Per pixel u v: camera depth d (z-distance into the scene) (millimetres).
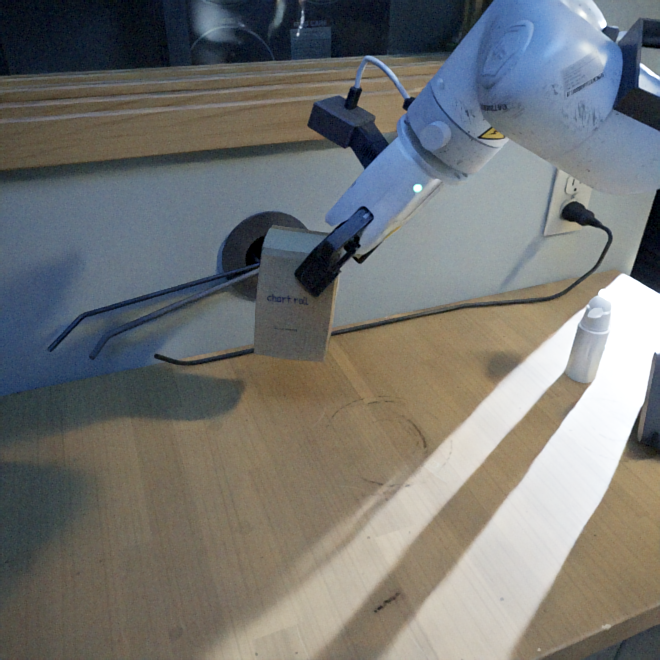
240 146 646
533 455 630
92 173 617
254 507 568
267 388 717
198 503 571
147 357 751
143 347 742
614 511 570
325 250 495
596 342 701
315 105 508
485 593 497
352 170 725
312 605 486
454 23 3224
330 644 460
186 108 606
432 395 710
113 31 2637
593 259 962
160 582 502
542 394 714
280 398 702
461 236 838
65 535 539
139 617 476
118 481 593
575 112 343
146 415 674
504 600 492
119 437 644
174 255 696
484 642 463
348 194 496
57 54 2604
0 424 659
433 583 504
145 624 471
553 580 508
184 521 554
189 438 644
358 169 727
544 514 566
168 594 493
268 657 451
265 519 557
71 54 2623
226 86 634
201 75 638
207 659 449
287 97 646
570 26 330
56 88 578
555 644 462
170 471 605
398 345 795
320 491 586
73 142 583
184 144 623
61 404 688
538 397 709
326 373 743
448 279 870
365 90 678
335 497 580
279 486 590
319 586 500
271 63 709
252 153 669
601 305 684
